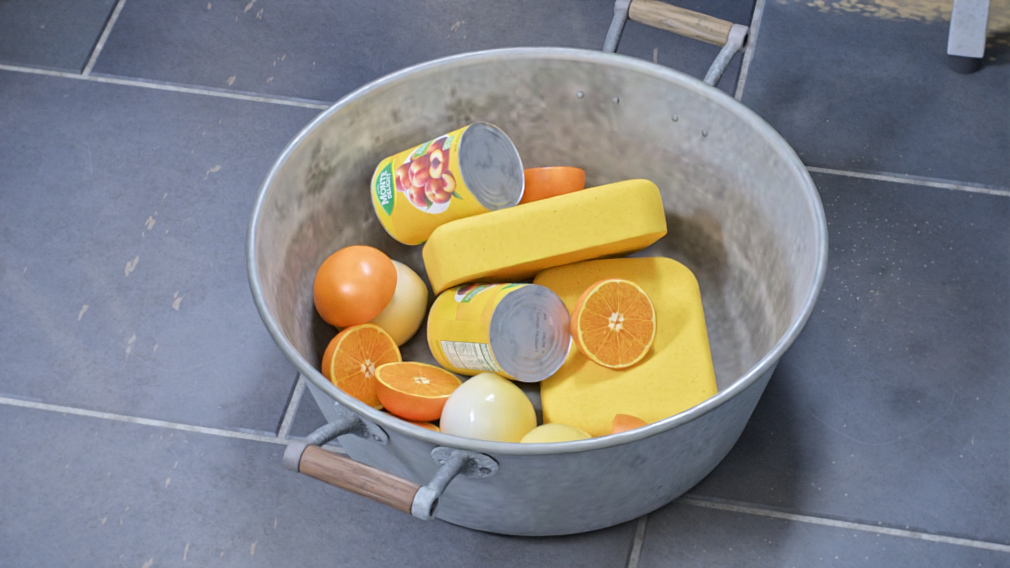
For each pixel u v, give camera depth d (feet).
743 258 7.063
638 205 6.870
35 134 7.766
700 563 6.552
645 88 7.131
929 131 7.704
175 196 7.559
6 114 7.833
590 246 6.840
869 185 7.541
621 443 6.124
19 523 6.685
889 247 7.356
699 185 7.147
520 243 6.810
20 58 8.020
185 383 7.027
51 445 6.876
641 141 7.205
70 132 7.769
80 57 8.018
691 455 6.433
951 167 7.589
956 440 6.830
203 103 7.853
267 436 6.895
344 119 7.014
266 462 6.819
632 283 6.799
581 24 8.090
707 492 6.717
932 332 7.114
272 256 6.748
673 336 6.899
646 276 7.066
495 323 6.666
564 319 6.773
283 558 6.587
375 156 7.127
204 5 8.191
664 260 7.111
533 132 7.267
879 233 7.397
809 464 6.780
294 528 6.657
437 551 6.594
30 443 6.882
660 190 7.238
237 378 7.036
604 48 7.196
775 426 6.877
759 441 6.840
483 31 8.074
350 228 7.125
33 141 7.743
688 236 7.231
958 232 7.395
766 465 6.780
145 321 7.197
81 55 8.025
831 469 6.766
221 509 6.707
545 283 7.055
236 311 7.219
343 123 7.015
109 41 8.072
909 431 6.856
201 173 7.628
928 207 7.471
